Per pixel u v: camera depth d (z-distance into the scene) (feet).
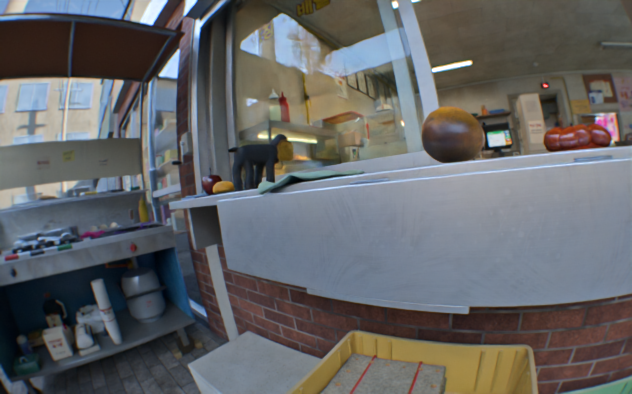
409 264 1.185
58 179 3.043
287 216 1.624
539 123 5.423
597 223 0.633
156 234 3.594
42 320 2.190
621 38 3.676
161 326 3.563
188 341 3.858
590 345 1.044
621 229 0.547
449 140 1.308
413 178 1.141
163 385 2.727
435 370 1.661
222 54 3.744
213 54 3.586
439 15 6.158
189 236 4.568
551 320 1.329
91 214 3.721
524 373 1.232
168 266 4.309
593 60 6.462
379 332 2.303
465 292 1.026
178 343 3.687
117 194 4.107
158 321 3.738
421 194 1.120
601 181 0.612
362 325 2.414
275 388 2.136
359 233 1.332
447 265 1.073
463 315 1.806
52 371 1.389
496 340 1.622
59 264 2.053
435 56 9.218
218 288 4.108
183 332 3.817
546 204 0.787
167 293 4.759
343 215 1.378
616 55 5.021
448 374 1.767
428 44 8.178
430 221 1.107
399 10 1.950
